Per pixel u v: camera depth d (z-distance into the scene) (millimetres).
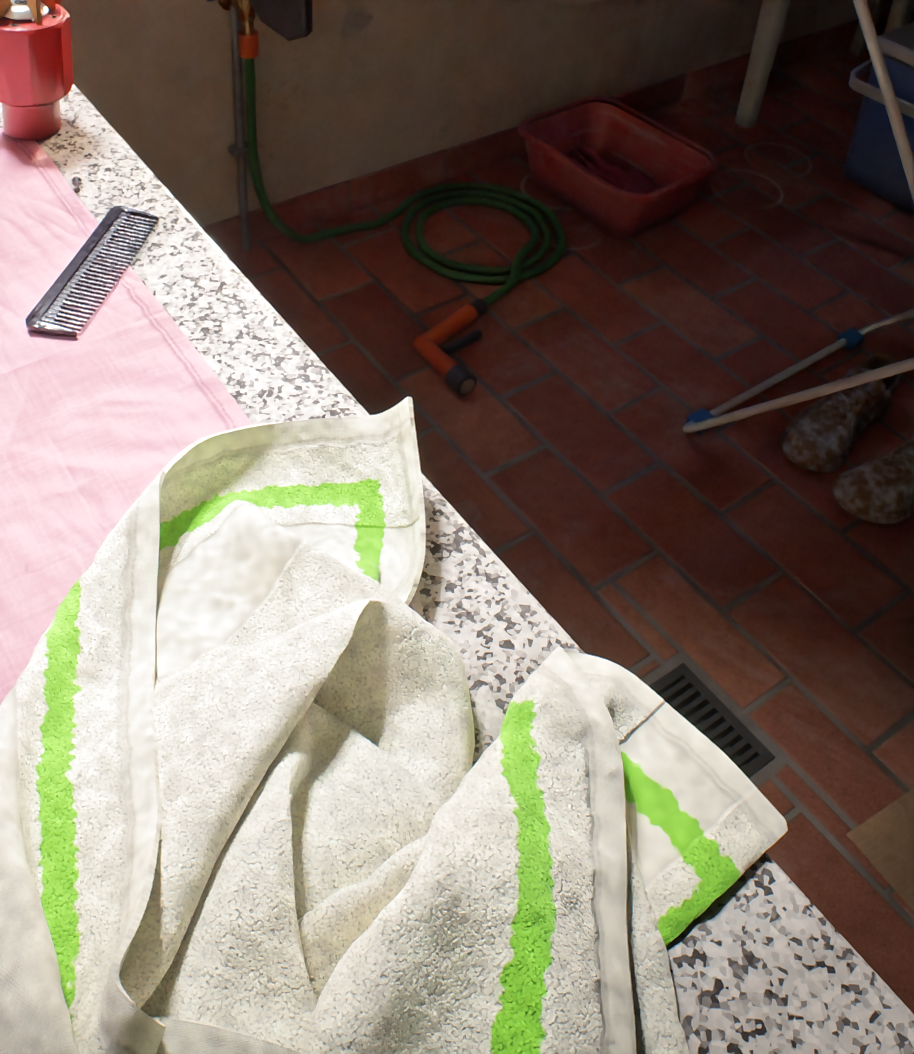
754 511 1574
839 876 1144
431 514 420
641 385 1794
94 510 418
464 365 1833
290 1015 258
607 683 353
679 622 1418
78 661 351
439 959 259
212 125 1908
